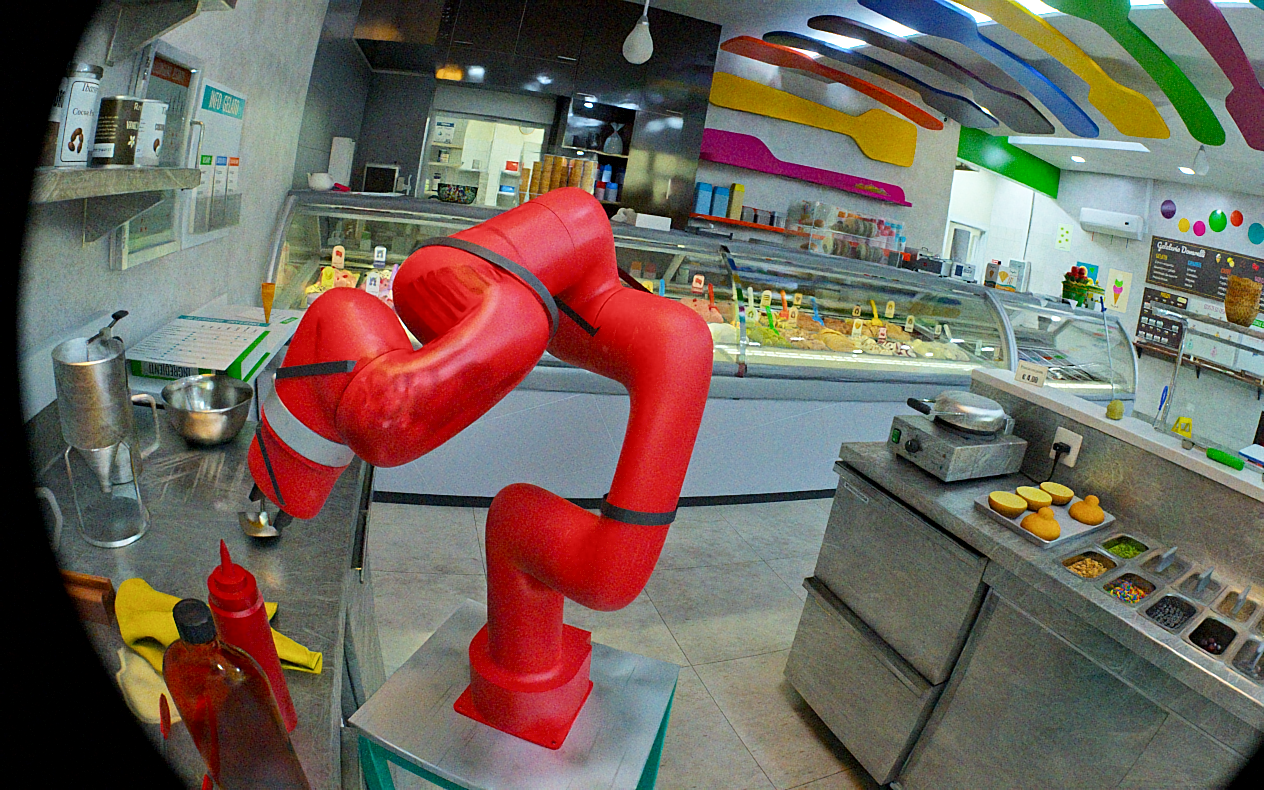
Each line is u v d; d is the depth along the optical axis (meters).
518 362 0.403
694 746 1.487
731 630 2.101
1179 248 6.418
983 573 1.120
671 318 0.500
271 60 1.671
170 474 0.697
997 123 5.705
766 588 2.424
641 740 0.584
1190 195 6.244
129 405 0.631
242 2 1.224
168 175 0.690
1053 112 4.643
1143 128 4.042
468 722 0.547
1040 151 7.655
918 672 1.230
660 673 0.710
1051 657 0.949
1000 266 4.231
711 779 1.361
